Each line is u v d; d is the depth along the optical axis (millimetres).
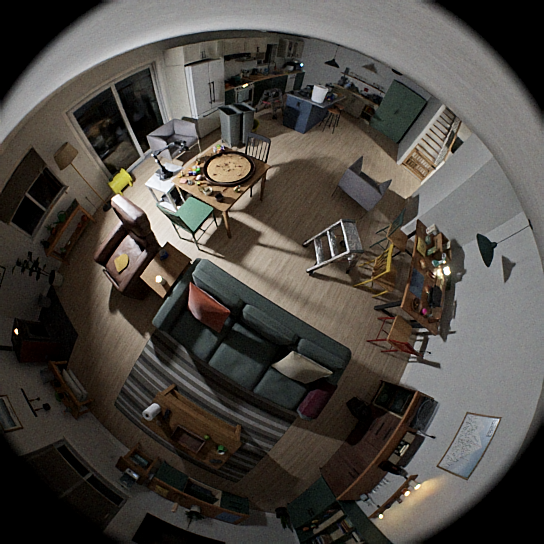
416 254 1993
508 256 983
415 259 1964
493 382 596
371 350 2282
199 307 1534
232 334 1782
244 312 1495
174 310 1644
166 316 1592
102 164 2048
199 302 1512
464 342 1377
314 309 2385
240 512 866
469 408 711
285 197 2880
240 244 2543
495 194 1032
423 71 190
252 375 1660
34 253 1306
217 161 2027
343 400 2022
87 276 2083
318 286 2487
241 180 1980
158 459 1363
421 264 1914
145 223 1524
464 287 1811
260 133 3412
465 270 1905
